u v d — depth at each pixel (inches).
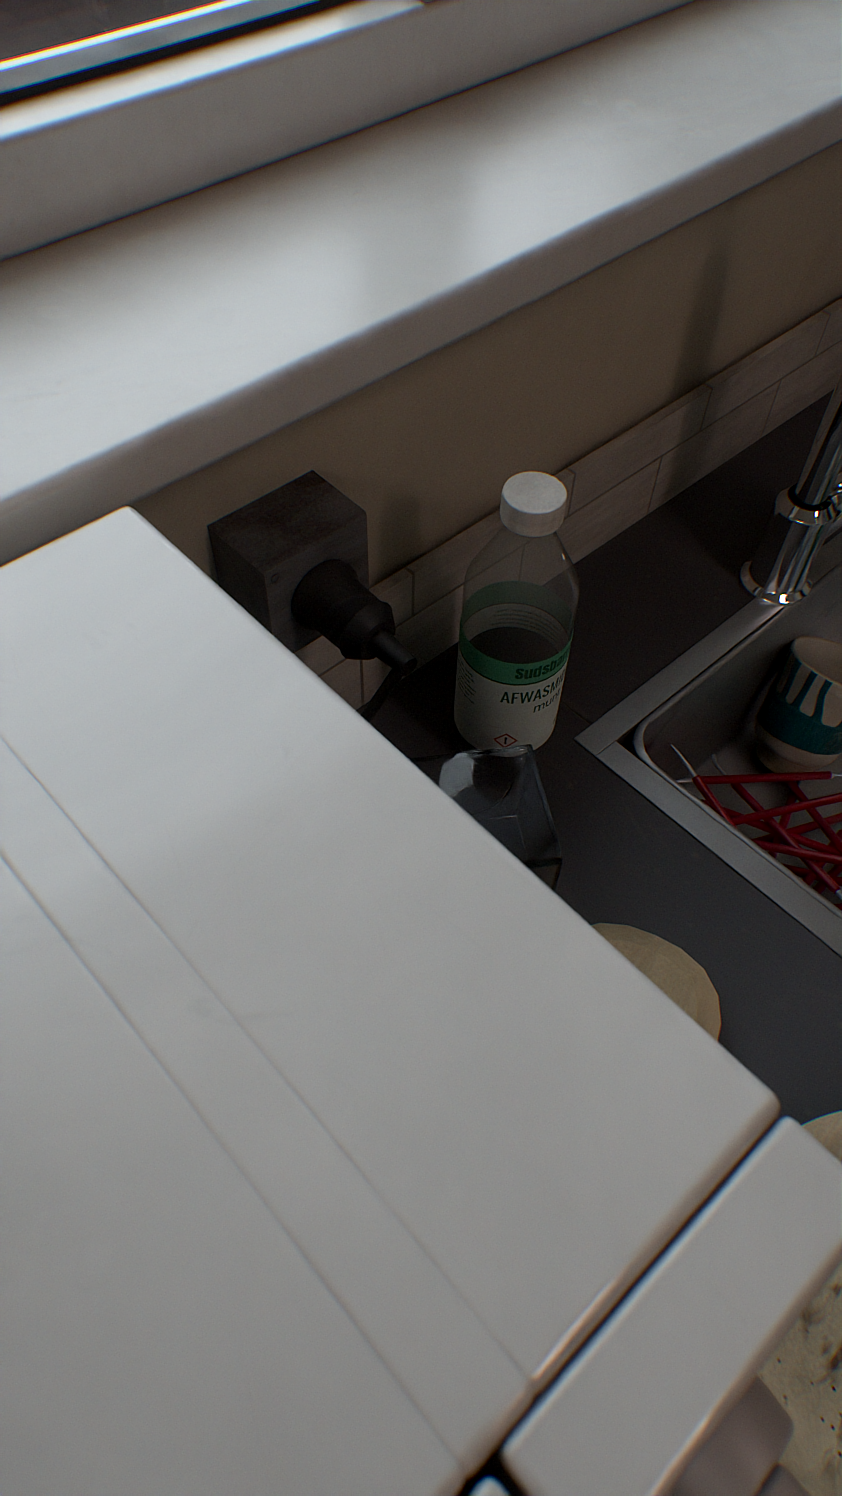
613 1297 9.75
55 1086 10.74
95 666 14.20
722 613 29.93
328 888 12.20
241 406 17.56
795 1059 21.99
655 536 31.86
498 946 11.80
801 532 28.12
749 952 23.46
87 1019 11.18
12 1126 10.50
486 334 22.72
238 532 20.30
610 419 28.68
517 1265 9.83
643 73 25.48
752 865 24.75
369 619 20.05
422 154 22.73
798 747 31.92
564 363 25.47
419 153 22.76
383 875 12.32
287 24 21.69
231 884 12.20
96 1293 9.62
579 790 26.04
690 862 24.84
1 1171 10.24
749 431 33.94
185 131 20.45
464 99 24.42
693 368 30.18
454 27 23.31
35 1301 9.58
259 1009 11.28
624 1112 10.71
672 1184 10.30
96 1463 8.88
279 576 19.95
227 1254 9.83
